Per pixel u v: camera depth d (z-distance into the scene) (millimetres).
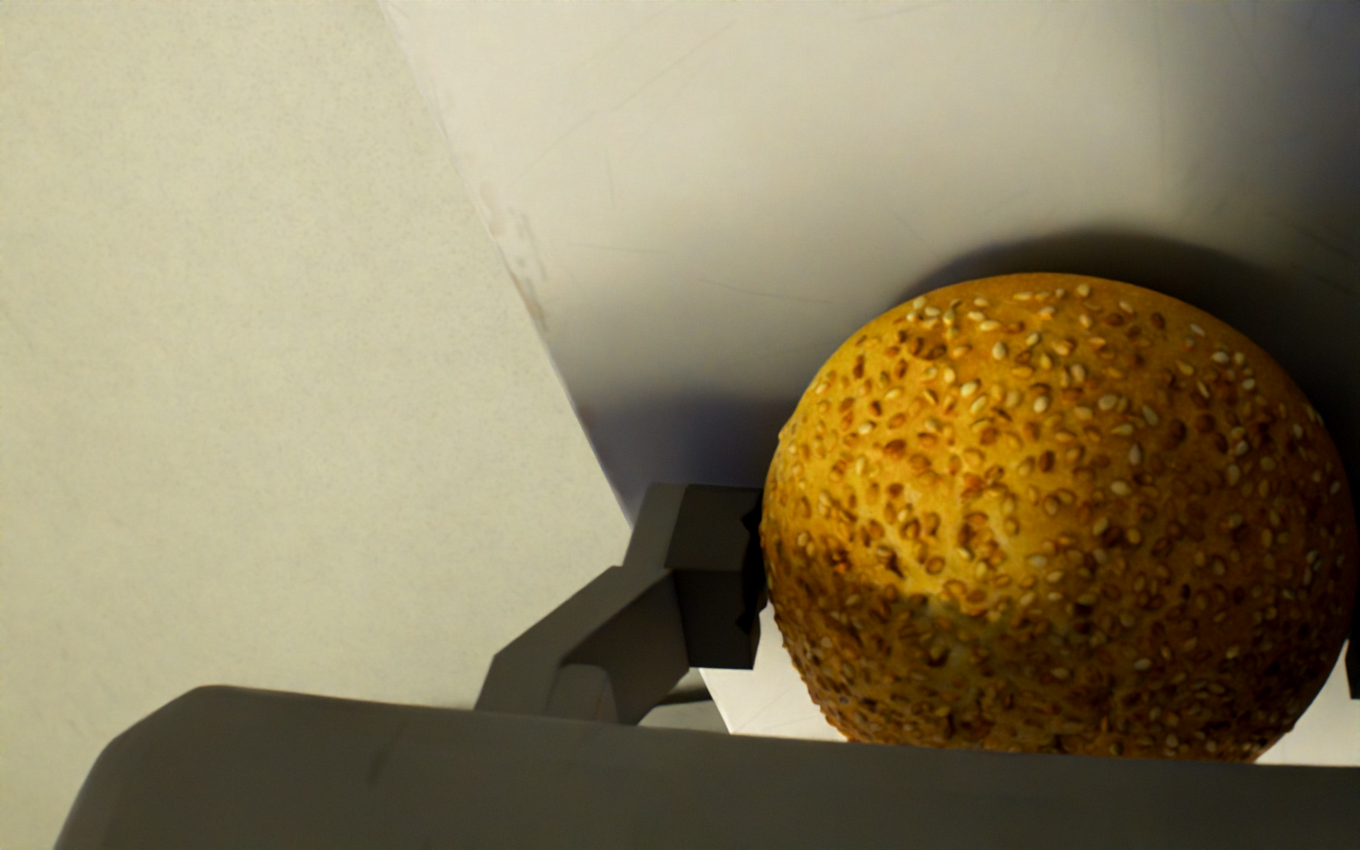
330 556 1553
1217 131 158
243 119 1271
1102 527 151
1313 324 168
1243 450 152
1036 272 173
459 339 1350
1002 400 155
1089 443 151
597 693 164
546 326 195
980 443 154
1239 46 152
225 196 1322
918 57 162
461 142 182
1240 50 152
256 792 148
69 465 1578
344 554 1546
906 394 160
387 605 1574
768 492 181
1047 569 153
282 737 153
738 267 183
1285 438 155
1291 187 159
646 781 144
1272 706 163
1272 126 156
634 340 193
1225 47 152
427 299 1334
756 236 180
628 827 140
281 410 1453
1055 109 161
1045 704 162
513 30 172
